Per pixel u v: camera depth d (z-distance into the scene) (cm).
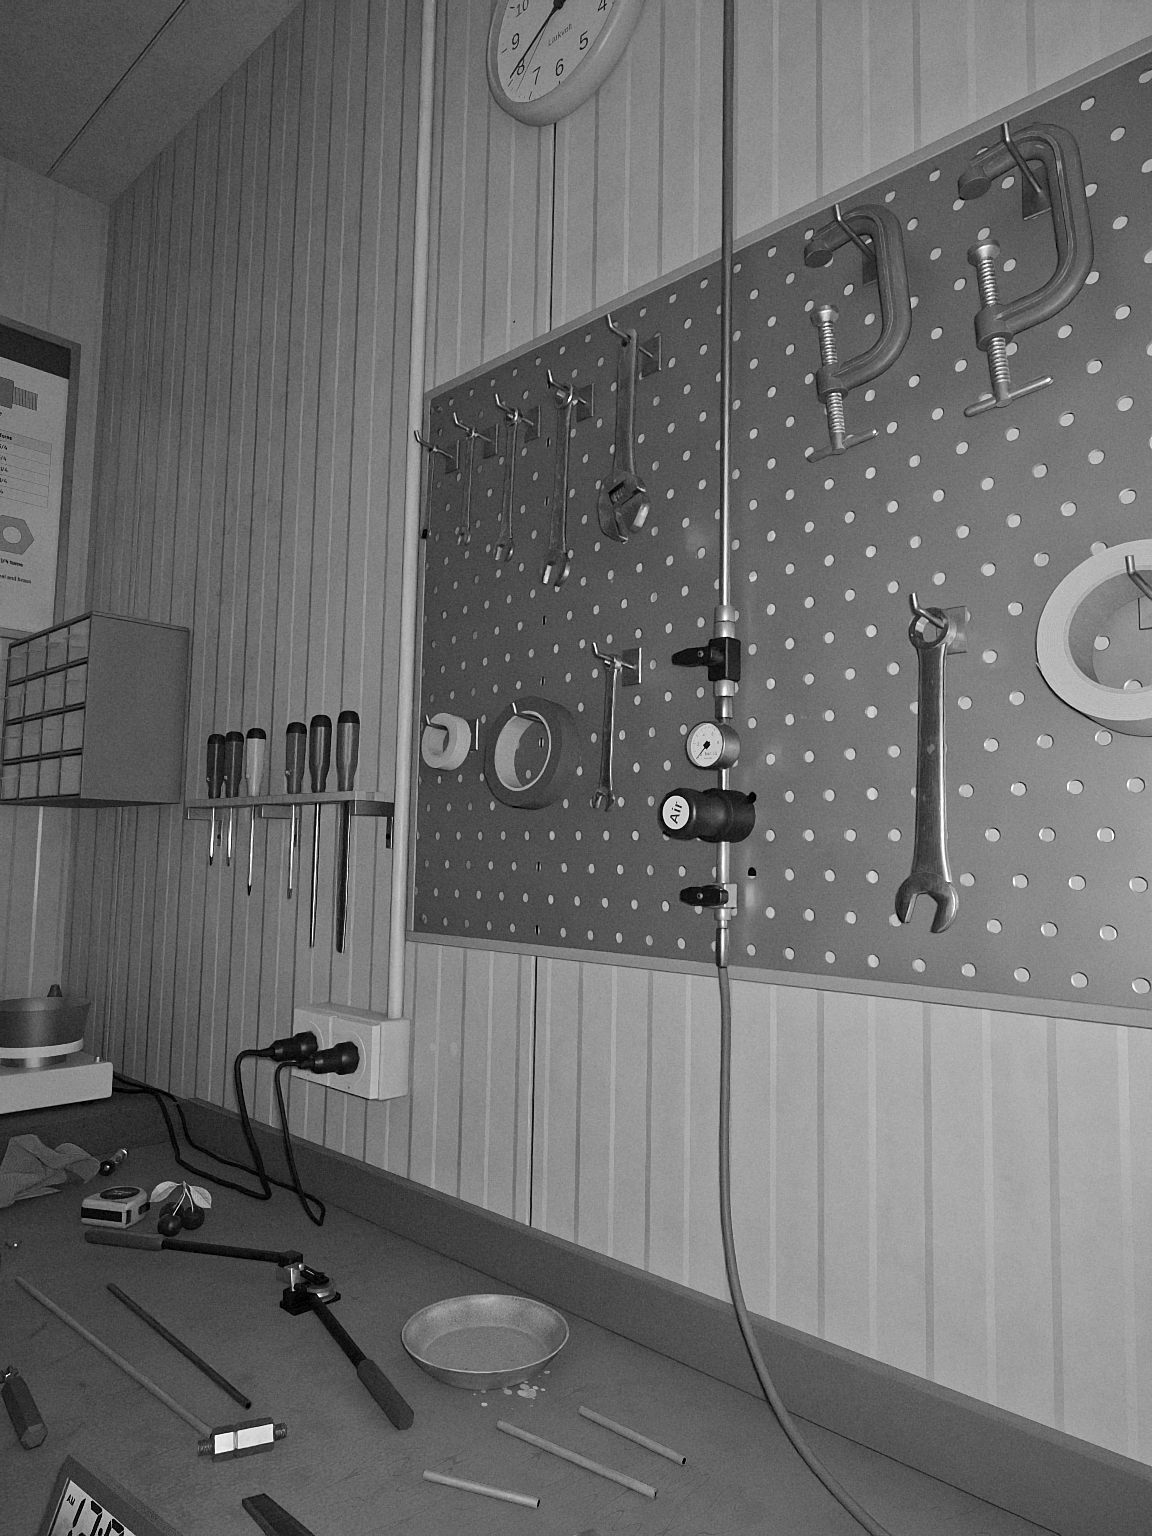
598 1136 99.7
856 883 80.3
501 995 110.9
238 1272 106.1
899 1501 70.1
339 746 128.0
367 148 143.5
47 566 200.6
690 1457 74.8
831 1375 78.7
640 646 98.0
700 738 87.4
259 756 144.3
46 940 197.8
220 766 152.6
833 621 83.5
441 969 118.4
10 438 196.7
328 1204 127.1
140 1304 98.2
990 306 71.6
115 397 202.8
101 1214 117.9
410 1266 108.5
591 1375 86.4
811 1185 83.3
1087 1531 65.6
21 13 164.3
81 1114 149.0
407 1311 97.8
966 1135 74.8
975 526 75.8
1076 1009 68.3
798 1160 84.3
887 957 78.1
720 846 87.3
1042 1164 71.0
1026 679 72.3
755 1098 87.6
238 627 159.5
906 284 77.3
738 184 96.5
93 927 190.3
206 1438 76.1
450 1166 114.6
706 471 94.0
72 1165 135.8
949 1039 76.2
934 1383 74.5
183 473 177.9
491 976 112.3
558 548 101.1
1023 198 74.8
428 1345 90.2
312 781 132.5
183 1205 125.8
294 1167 112.3
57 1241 113.5
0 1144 138.8
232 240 171.4
